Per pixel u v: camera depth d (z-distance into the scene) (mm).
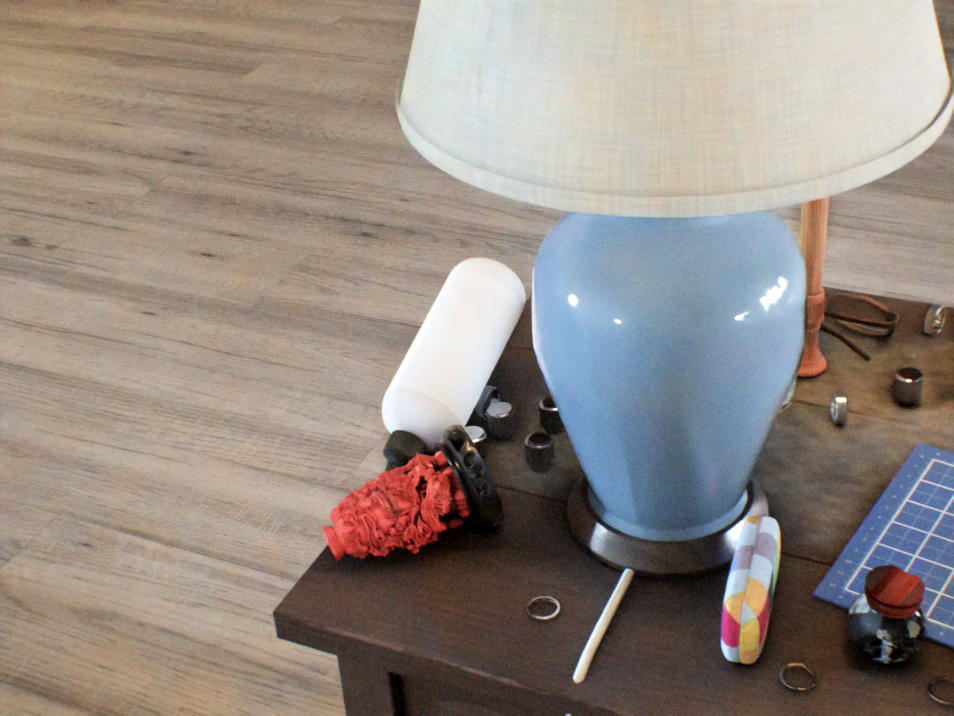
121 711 1764
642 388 857
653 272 842
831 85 713
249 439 2208
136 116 3250
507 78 733
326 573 984
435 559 988
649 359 846
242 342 2438
